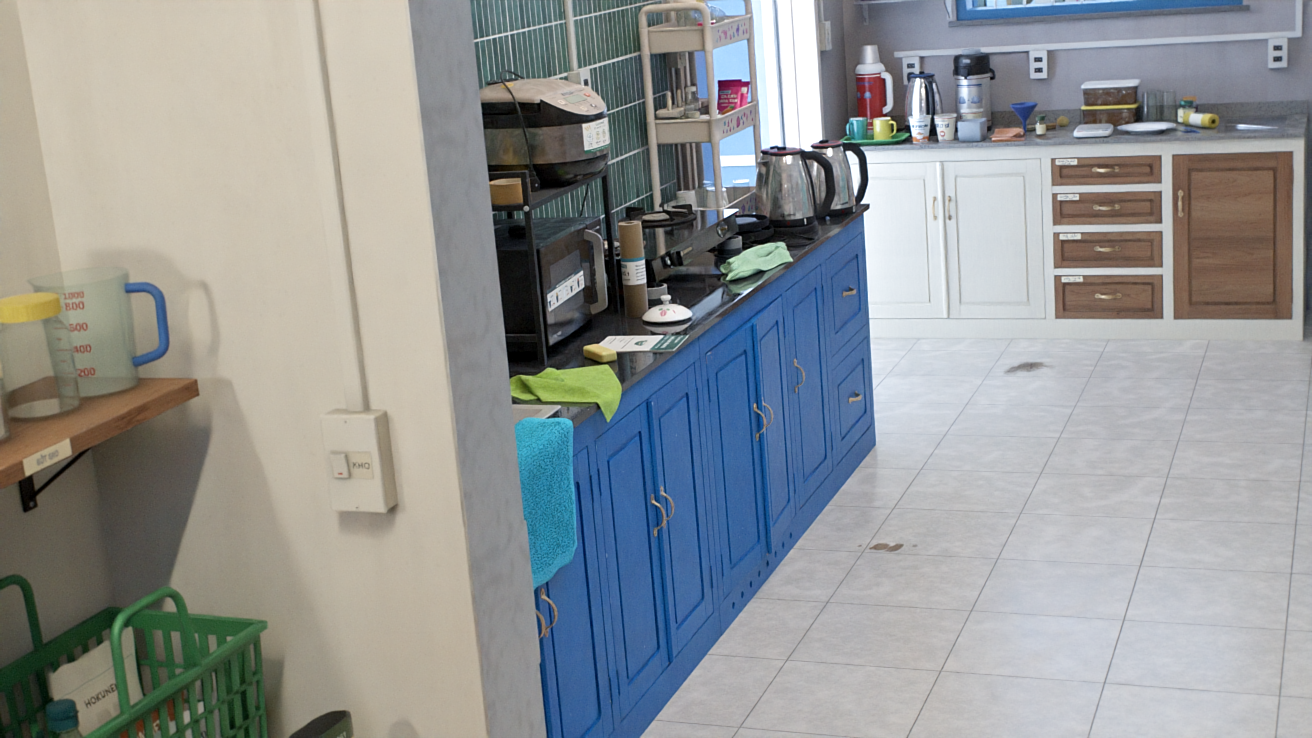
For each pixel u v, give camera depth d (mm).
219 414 2256
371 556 2232
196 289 2219
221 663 2155
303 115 2104
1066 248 7616
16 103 2201
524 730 2332
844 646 4779
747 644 4844
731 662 4738
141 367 2278
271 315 2191
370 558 2233
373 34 2046
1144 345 7507
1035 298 7715
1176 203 7413
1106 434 6376
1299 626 4671
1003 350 7615
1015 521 5595
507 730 2285
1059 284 7664
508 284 4411
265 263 2175
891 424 6705
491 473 2232
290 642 2310
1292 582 4954
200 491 2297
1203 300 7478
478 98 2186
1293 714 4199
